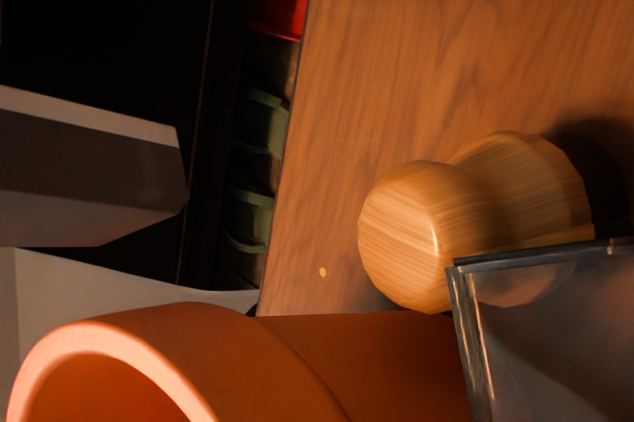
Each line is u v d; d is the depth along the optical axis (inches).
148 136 6.30
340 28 12.55
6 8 44.42
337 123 12.88
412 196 9.13
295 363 9.63
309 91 13.10
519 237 9.61
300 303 13.96
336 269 13.38
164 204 6.36
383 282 9.54
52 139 5.62
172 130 6.51
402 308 12.74
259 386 9.24
